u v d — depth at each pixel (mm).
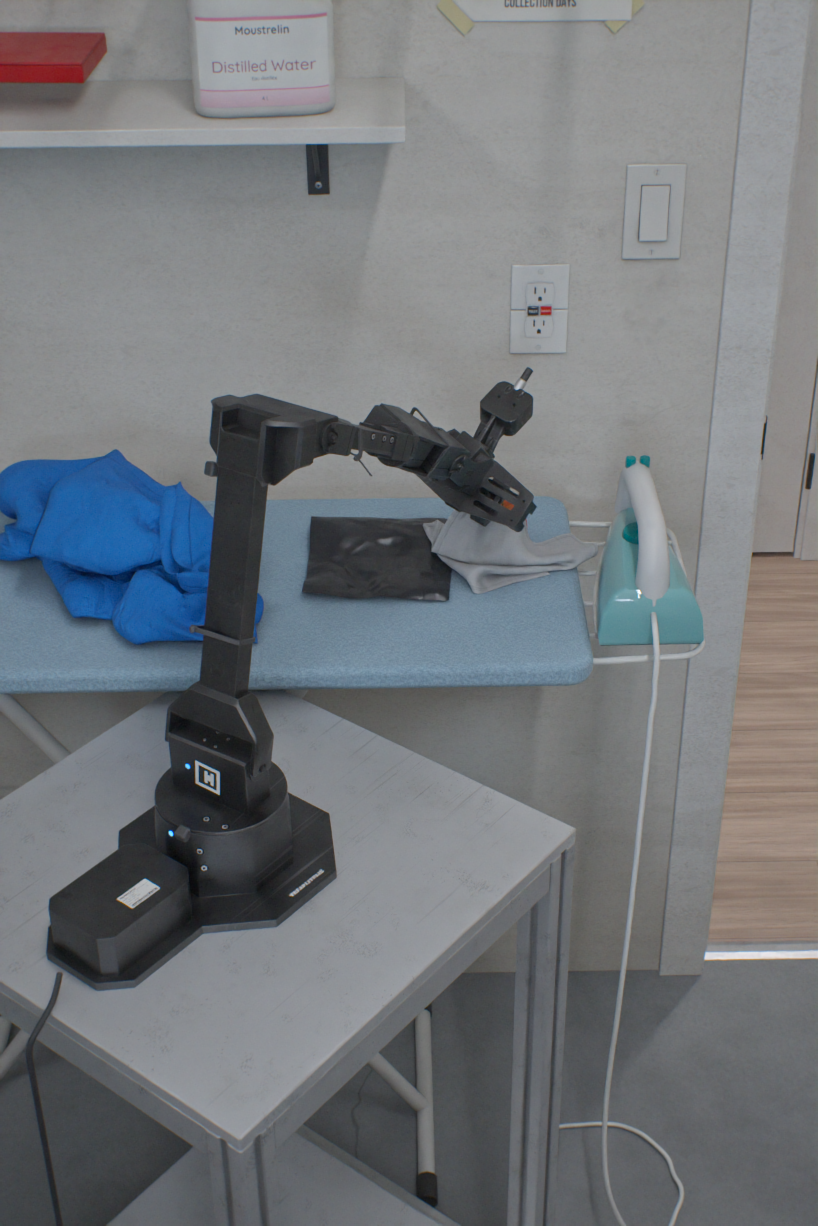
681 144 1997
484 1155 2403
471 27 1919
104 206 2027
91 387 2151
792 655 3421
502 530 2009
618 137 1991
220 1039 1469
